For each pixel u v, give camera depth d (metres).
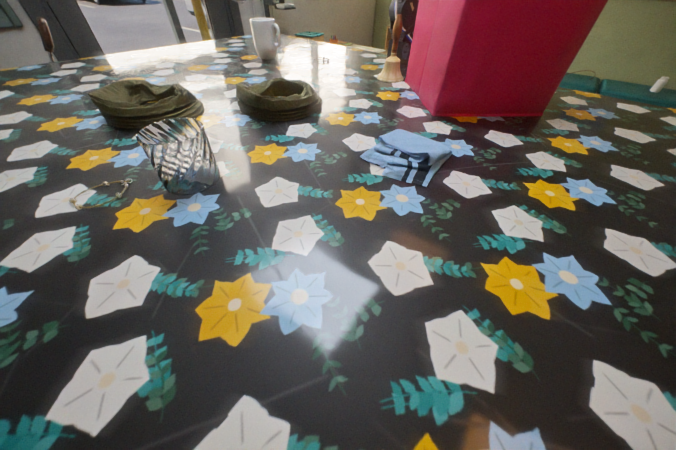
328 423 0.184
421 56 0.647
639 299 0.260
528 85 0.551
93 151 0.450
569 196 0.382
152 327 0.231
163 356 0.214
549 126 0.564
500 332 0.233
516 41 0.494
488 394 0.198
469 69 0.522
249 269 0.278
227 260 0.286
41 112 0.566
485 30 0.475
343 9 2.387
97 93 0.514
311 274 0.275
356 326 0.235
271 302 0.250
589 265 0.290
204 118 0.560
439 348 0.222
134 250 0.293
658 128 0.567
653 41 1.729
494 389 0.201
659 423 0.187
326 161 0.441
